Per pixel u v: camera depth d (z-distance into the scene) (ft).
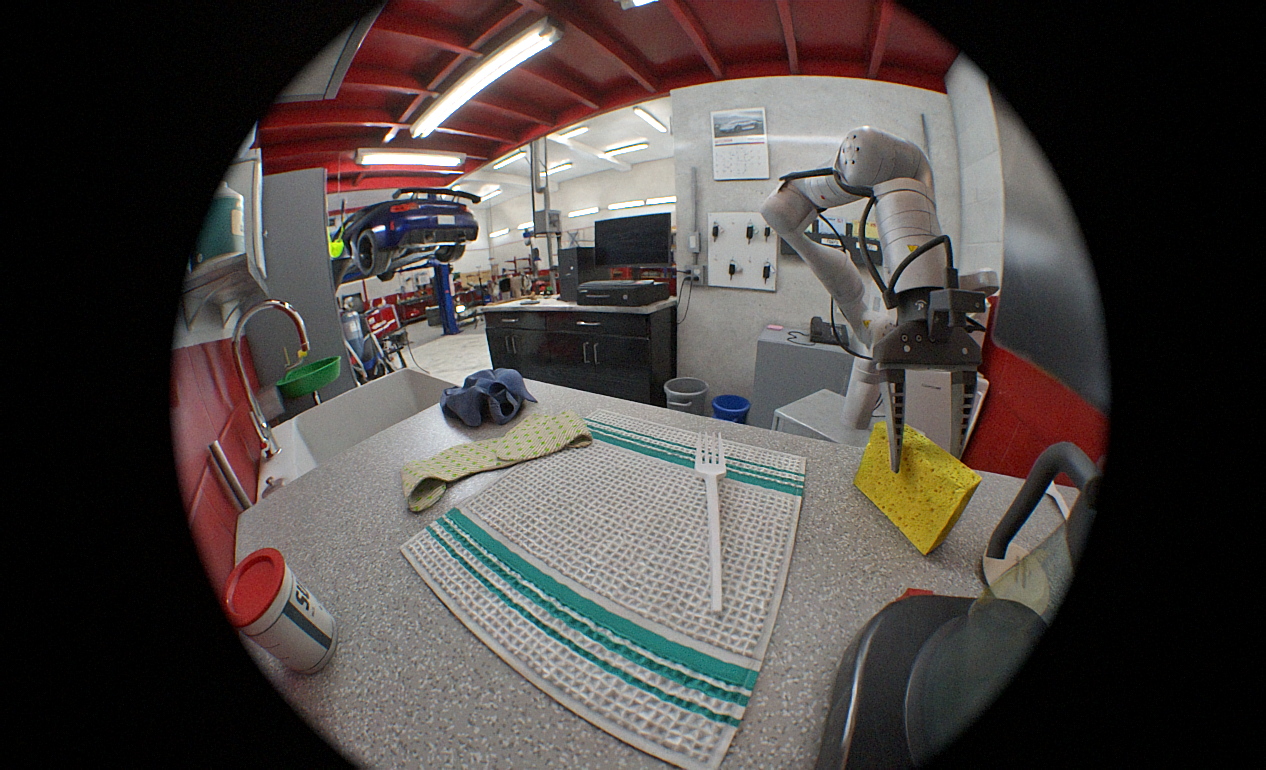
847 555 0.678
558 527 0.853
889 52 1.760
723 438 1.295
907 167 0.608
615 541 0.806
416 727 0.269
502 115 4.889
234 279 0.708
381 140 3.787
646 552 0.768
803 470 1.039
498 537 0.802
